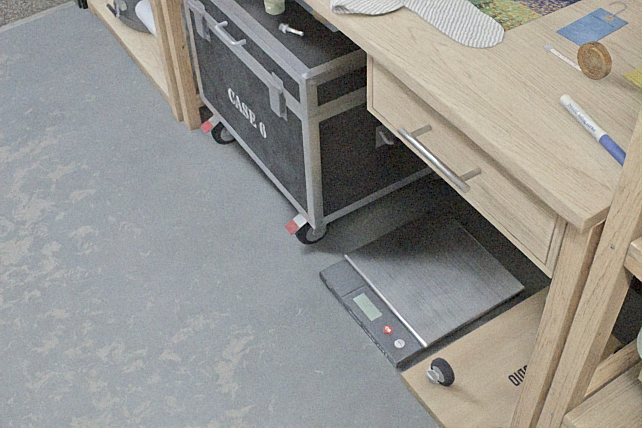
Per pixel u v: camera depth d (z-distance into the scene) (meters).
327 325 1.838
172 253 2.012
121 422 1.683
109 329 1.856
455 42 1.147
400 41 1.154
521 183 1.015
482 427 1.605
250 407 1.698
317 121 1.653
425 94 1.086
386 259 1.911
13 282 1.967
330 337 1.814
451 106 1.047
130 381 1.754
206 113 2.391
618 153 0.952
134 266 1.987
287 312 1.869
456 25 1.169
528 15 1.188
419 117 1.170
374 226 2.044
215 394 1.723
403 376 1.700
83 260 2.009
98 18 2.797
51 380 1.763
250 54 1.763
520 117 1.026
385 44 1.151
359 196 1.891
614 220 0.866
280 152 1.860
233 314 1.872
